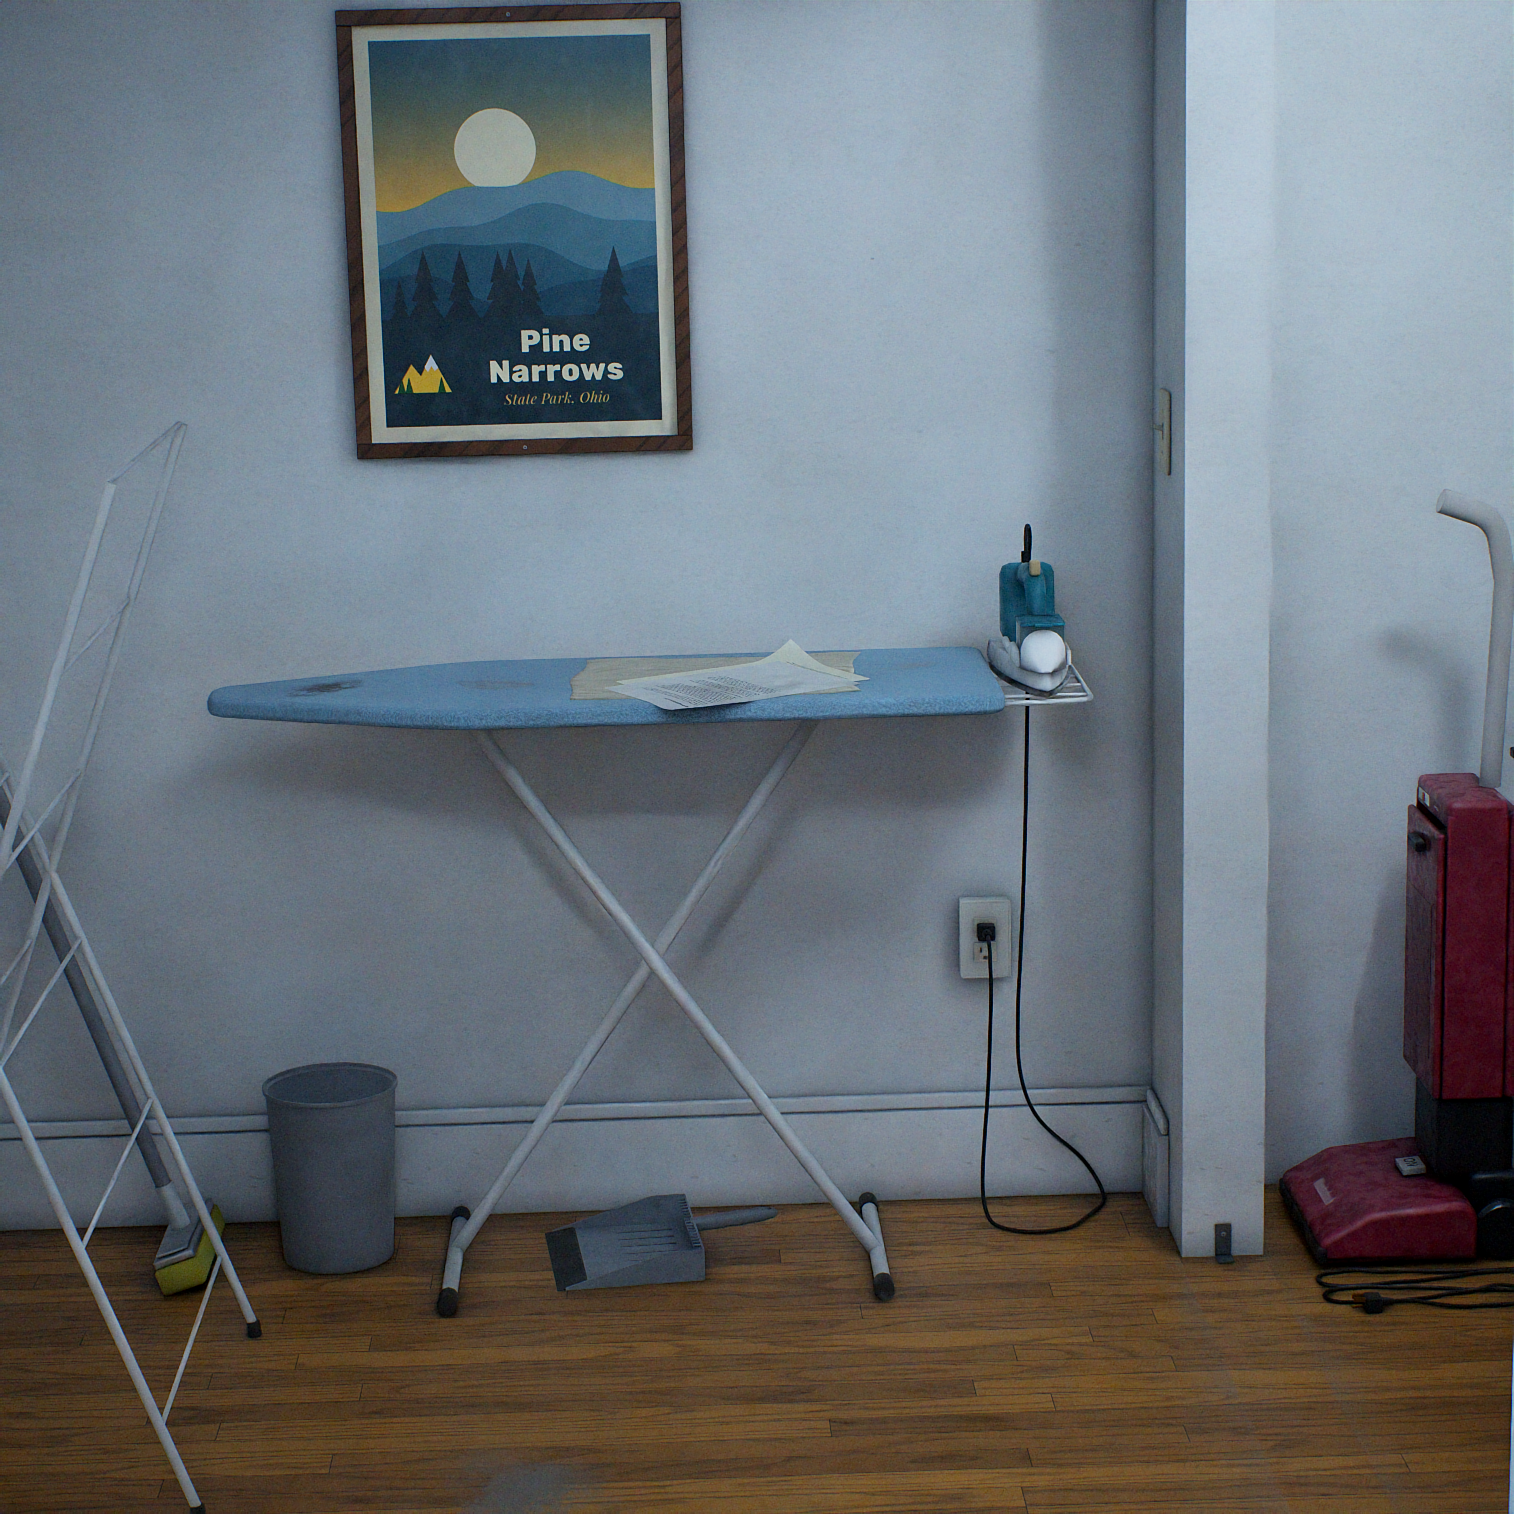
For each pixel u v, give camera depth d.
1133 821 5.060
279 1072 5.104
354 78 4.781
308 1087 5.019
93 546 3.831
